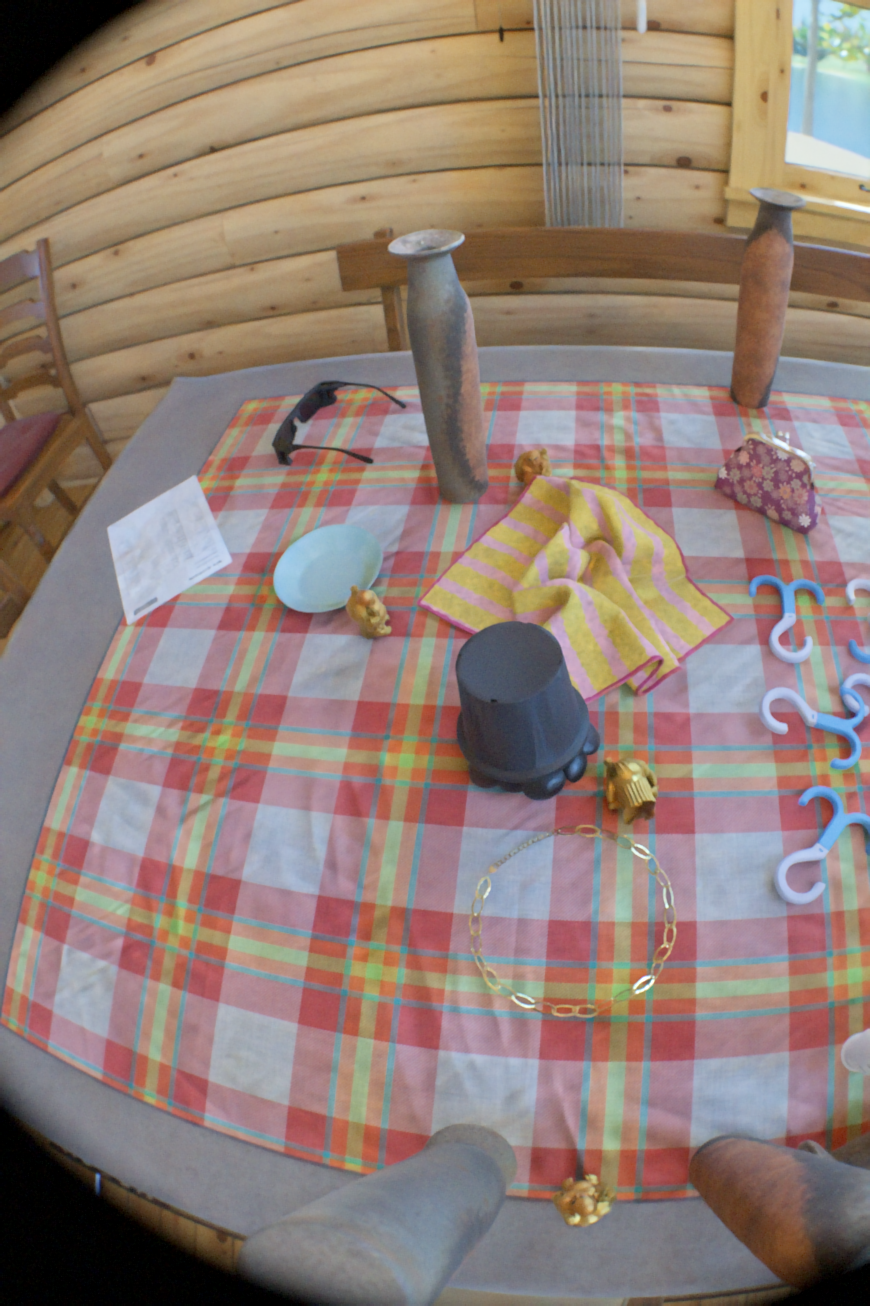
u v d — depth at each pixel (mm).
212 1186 291
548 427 799
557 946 431
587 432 789
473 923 444
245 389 927
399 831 492
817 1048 360
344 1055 378
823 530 671
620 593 598
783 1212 152
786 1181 177
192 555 699
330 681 583
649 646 557
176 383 955
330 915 448
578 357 898
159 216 1292
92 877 457
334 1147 329
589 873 465
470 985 414
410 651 600
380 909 452
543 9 836
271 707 568
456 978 418
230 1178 300
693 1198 297
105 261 1378
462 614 620
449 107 1133
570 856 475
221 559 690
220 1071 360
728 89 1033
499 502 717
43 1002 372
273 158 1201
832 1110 326
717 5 860
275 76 1027
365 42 980
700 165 1211
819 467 737
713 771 511
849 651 572
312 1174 313
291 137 1169
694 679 566
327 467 778
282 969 419
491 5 909
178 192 1239
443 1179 197
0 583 870
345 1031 390
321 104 1096
